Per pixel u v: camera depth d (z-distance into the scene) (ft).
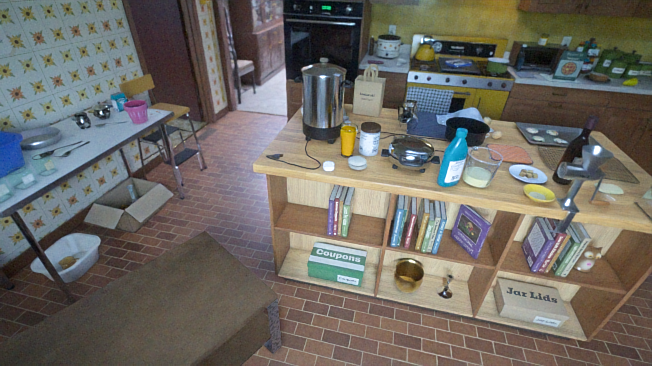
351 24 9.172
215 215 8.345
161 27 11.365
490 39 10.356
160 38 11.615
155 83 12.780
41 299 6.149
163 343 4.050
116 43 8.177
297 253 6.807
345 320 5.968
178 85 12.476
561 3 8.801
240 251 7.325
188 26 11.155
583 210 4.070
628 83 8.754
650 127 9.106
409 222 5.010
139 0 11.077
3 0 5.777
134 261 6.992
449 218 5.601
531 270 4.956
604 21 9.584
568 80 9.027
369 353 5.470
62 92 7.041
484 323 6.000
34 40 6.357
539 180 4.555
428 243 5.120
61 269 6.739
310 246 6.790
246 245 7.487
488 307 5.845
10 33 5.954
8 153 5.160
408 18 10.709
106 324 4.239
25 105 6.374
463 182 4.530
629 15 8.592
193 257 5.245
